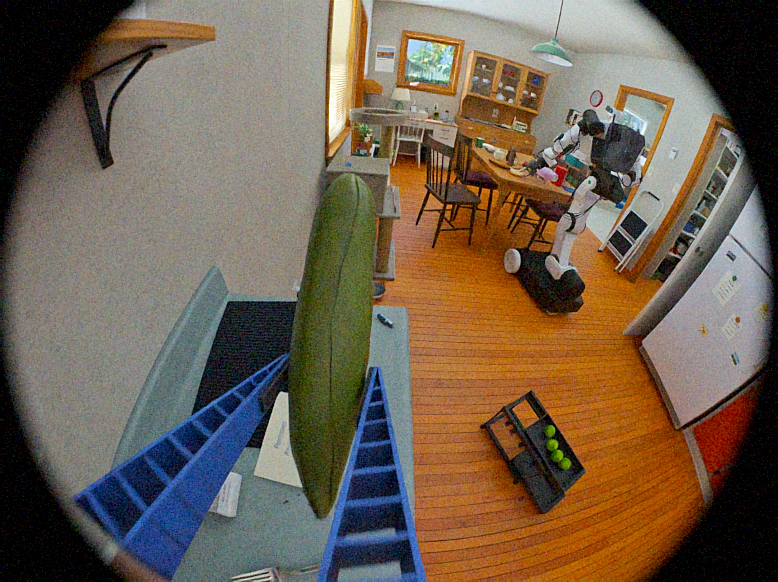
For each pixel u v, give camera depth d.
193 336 0.440
